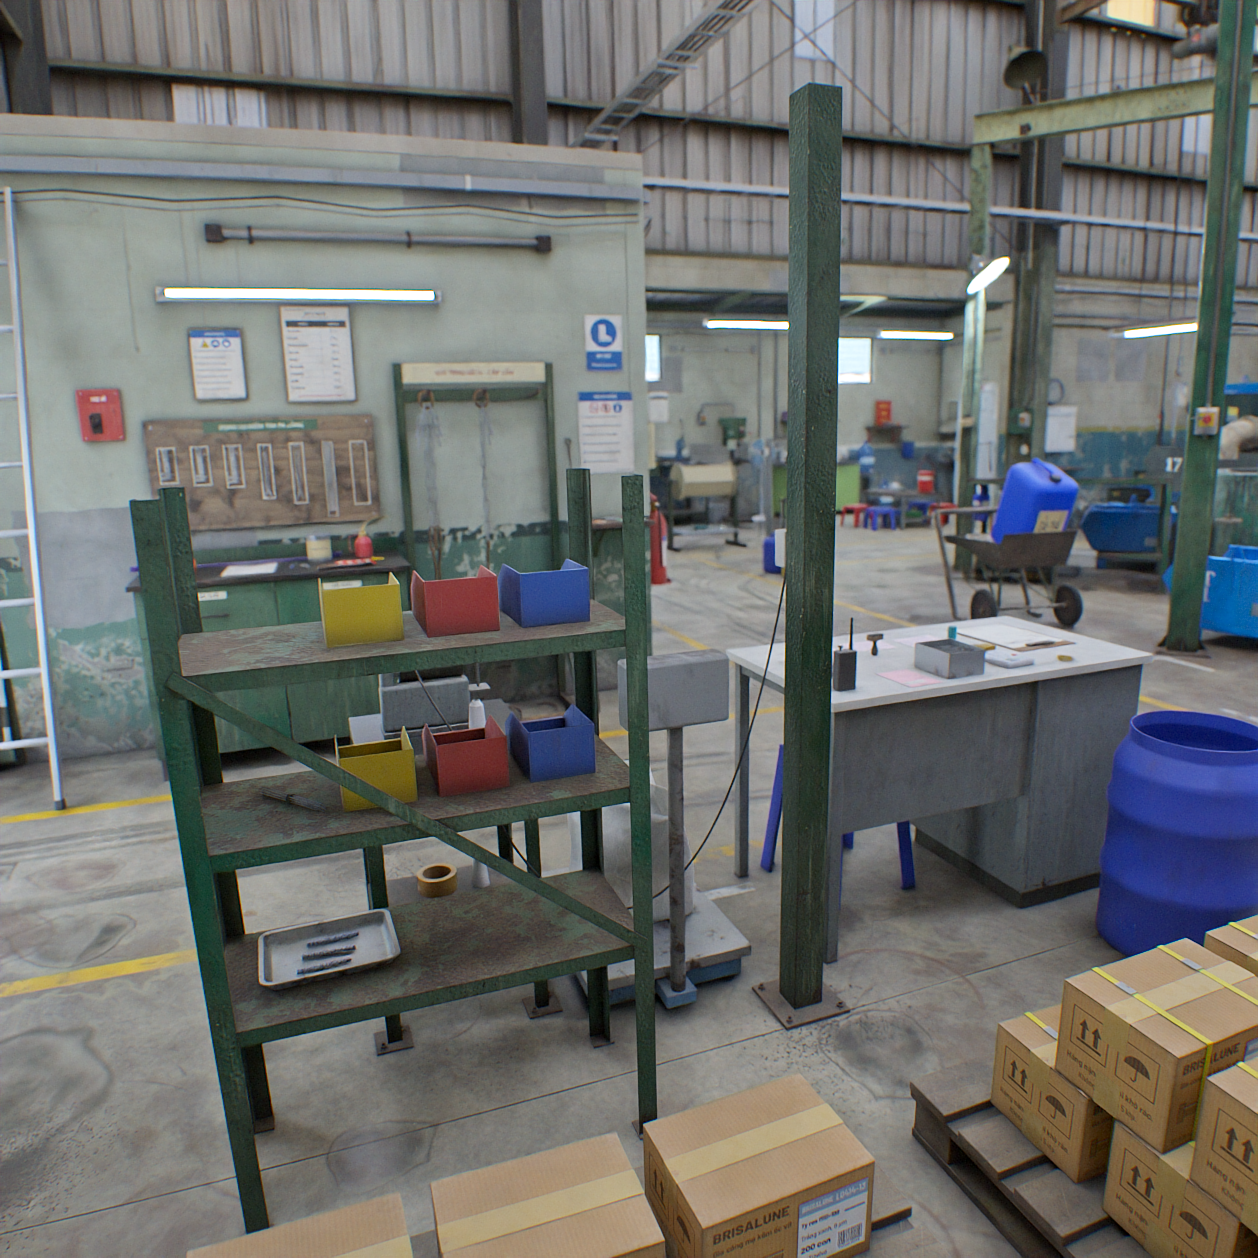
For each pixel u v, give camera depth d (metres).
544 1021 2.208
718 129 9.064
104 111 7.255
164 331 3.900
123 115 7.286
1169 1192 1.321
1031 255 10.319
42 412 3.796
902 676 2.433
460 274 4.289
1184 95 6.890
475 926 1.815
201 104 7.475
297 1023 1.531
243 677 1.390
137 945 2.565
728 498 13.619
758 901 2.745
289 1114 1.909
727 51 8.961
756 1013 2.218
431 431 4.211
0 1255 1.556
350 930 1.804
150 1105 1.935
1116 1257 1.362
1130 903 2.354
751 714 4.511
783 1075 1.999
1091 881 2.737
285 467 4.163
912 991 2.287
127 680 4.128
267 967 1.669
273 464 4.142
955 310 14.225
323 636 1.602
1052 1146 1.550
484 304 4.356
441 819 1.550
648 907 1.728
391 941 1.733
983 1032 2.117
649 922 1.736
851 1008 2.225
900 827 2.755
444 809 1.584
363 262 4.129
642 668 1.622
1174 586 5.371
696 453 13.291
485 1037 2.153
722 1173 1.344
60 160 3.603
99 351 3.827
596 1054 2.085
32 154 3.596
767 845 2.923
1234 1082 1.241
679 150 8.964
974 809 2.784
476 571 4.605
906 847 2.774
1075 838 2.658
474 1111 1.913
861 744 2.331
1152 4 10.618
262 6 7.465
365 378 4.234
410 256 4.195
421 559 4.496
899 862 2.961
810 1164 1.355
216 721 3.808
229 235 3.883
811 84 1.753
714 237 9.281
